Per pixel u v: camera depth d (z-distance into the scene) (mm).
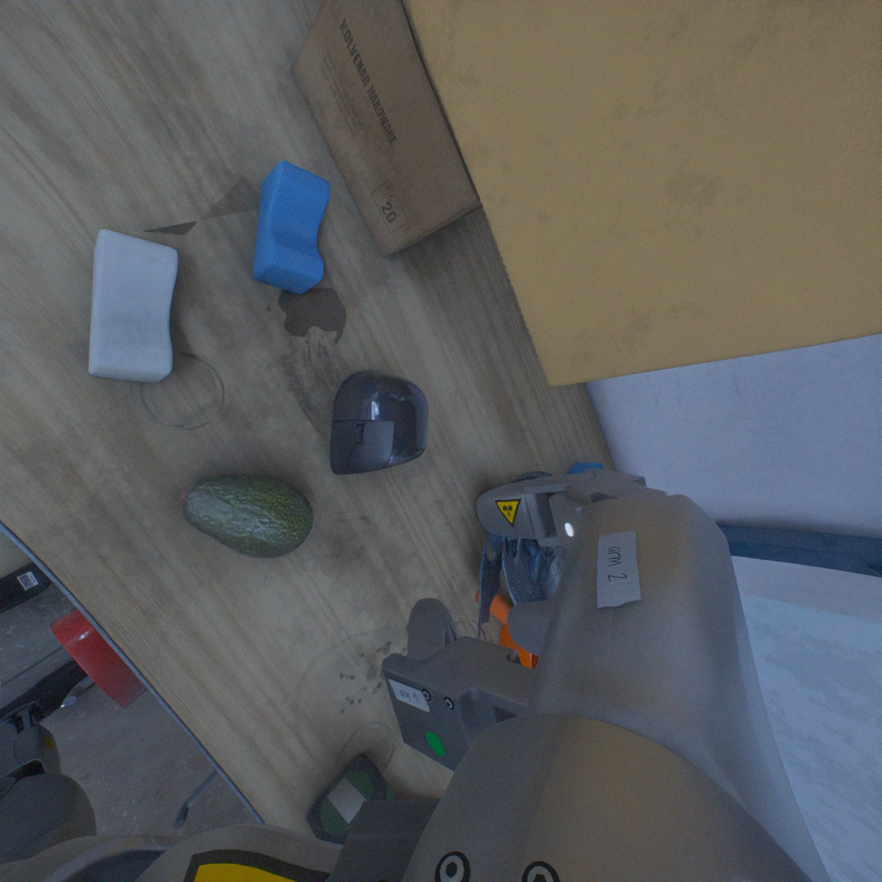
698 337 164
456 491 597
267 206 426
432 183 438
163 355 349
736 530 714
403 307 553
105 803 1085
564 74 149
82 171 365
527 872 55
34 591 987
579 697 87
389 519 530
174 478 395
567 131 157
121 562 369
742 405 647
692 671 85
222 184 427
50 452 344
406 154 438
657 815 61
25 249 343
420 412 462
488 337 644
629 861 56
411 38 377
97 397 363
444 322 594
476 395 626
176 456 397
